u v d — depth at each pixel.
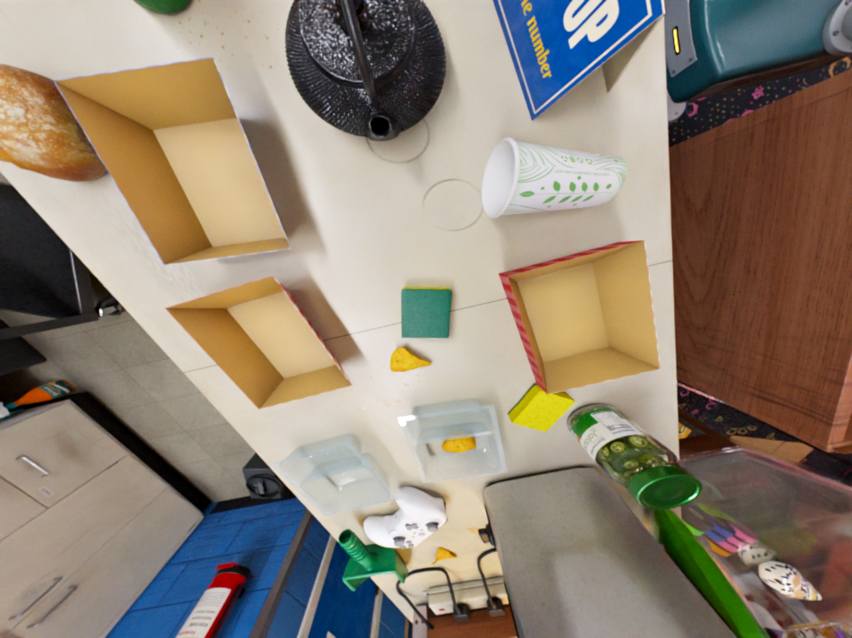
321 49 0.186
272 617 1.167
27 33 0.228
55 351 1.404
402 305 0.308
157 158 0.258
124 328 1.364
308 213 0.288
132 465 1.528
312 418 0.398
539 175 0.218
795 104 0.267
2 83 0.201
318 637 1.343
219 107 0.241
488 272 0.319
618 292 0.282
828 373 0.323
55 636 1.098
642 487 0.279
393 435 0.415
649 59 0.246
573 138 0.268
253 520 1.662
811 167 0.273
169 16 0.226
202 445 1.684
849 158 0.249
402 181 0.279
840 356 0.307
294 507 1.684
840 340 0.302
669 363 0.377
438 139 0.265
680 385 1.397
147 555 1.445
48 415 1.306
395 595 0.600
